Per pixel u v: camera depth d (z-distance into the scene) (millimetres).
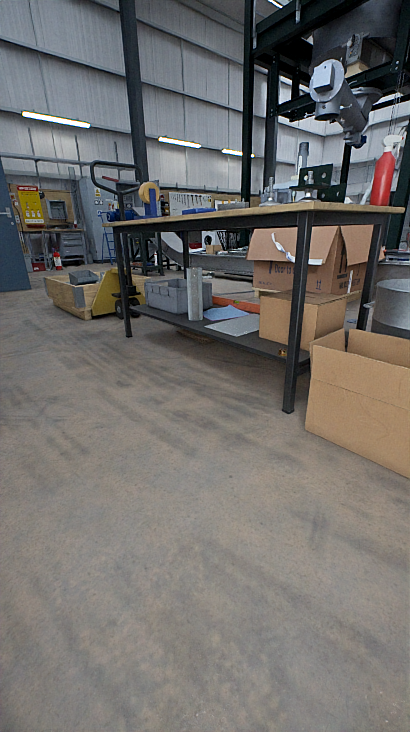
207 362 1819
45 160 7569
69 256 8711
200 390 1496
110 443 1131
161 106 9361
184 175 10472
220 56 10111
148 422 1252
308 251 1052
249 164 6720
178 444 1115
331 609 617
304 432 1162
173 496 894
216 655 555
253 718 481
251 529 788
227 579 676
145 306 2263
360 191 13871
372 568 689
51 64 7451
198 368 1742
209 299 2121
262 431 1175
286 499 873
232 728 472
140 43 8534
